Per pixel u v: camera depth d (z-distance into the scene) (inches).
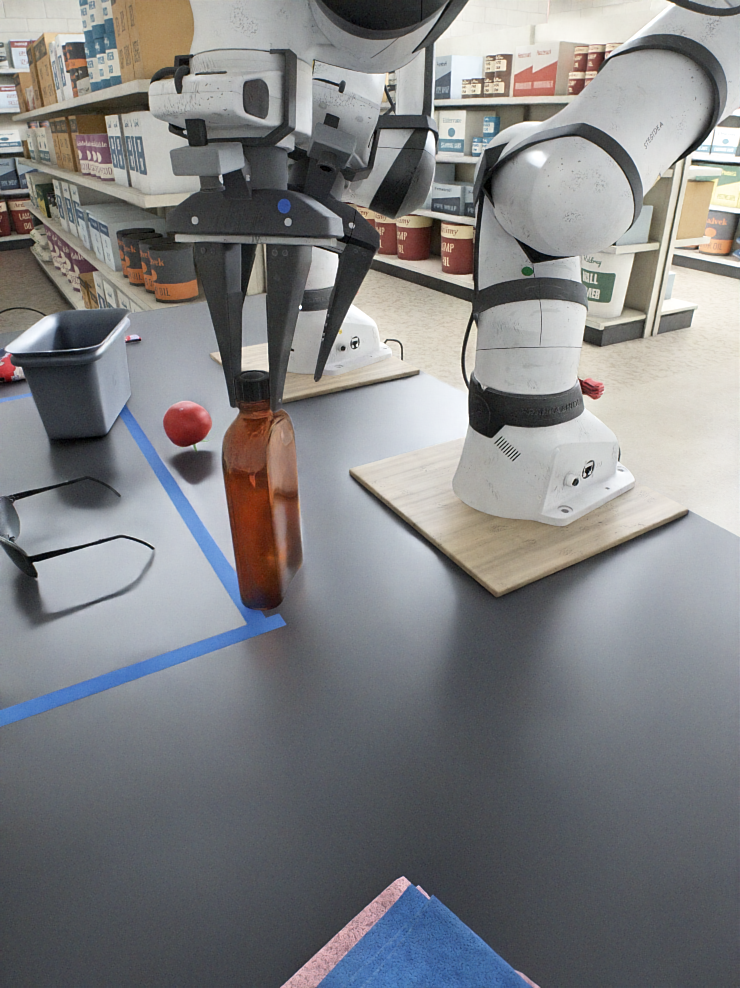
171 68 15.50
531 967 13.37
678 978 13.06
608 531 27.30
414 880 15.08
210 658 21.52
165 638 22.35
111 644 22.08
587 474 29.23
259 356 47.48
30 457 34.43
